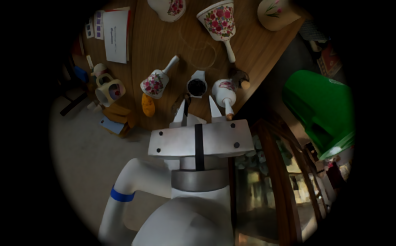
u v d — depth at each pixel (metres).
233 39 0.141
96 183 0.185
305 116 0.484
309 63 0.447
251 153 0.612
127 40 0.137
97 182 0.190
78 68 0.150
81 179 0.149
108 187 0.208
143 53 0.174
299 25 0.064
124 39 0.130
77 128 0.240
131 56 0.178
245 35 0.128
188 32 0.139
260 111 0.496
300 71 0.524
